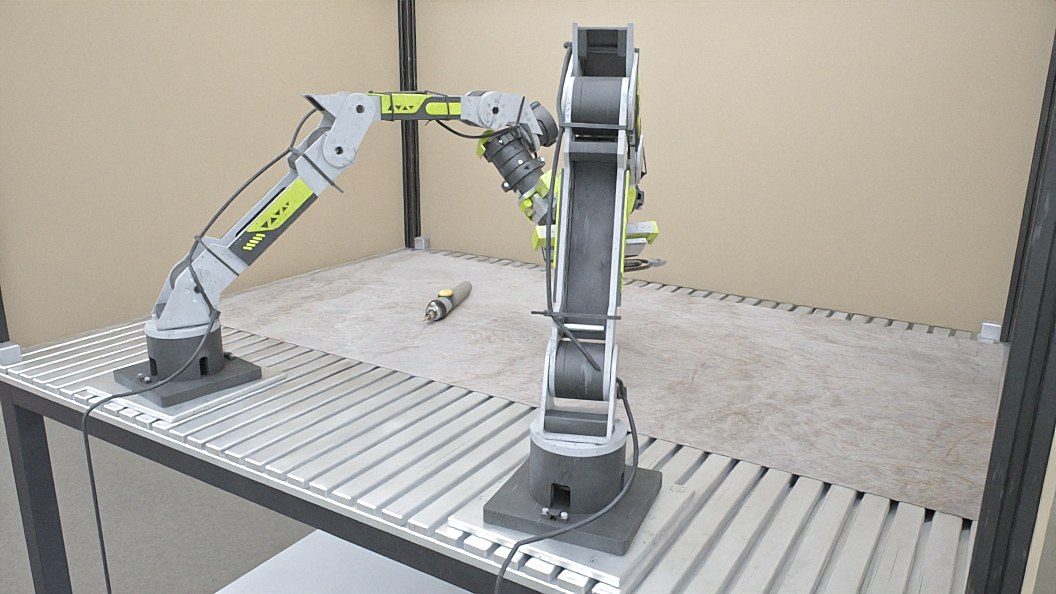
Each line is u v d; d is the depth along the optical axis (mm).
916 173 1382
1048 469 482
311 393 1087
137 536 2233
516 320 1415
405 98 1128
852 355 1265
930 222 1388
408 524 787
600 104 766
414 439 960
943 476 885
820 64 1423
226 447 933
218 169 1494
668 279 1669
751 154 1522
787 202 1507
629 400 1078
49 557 1277
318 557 1751
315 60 1653
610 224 808
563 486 772
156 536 2234
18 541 2200
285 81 1596
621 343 1304
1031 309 467
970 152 1333
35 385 1122
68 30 1227
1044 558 1520
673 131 1591
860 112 1406
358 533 845
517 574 726
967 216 1356
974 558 516
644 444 958
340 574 1693
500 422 1007
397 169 1921
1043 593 1536
